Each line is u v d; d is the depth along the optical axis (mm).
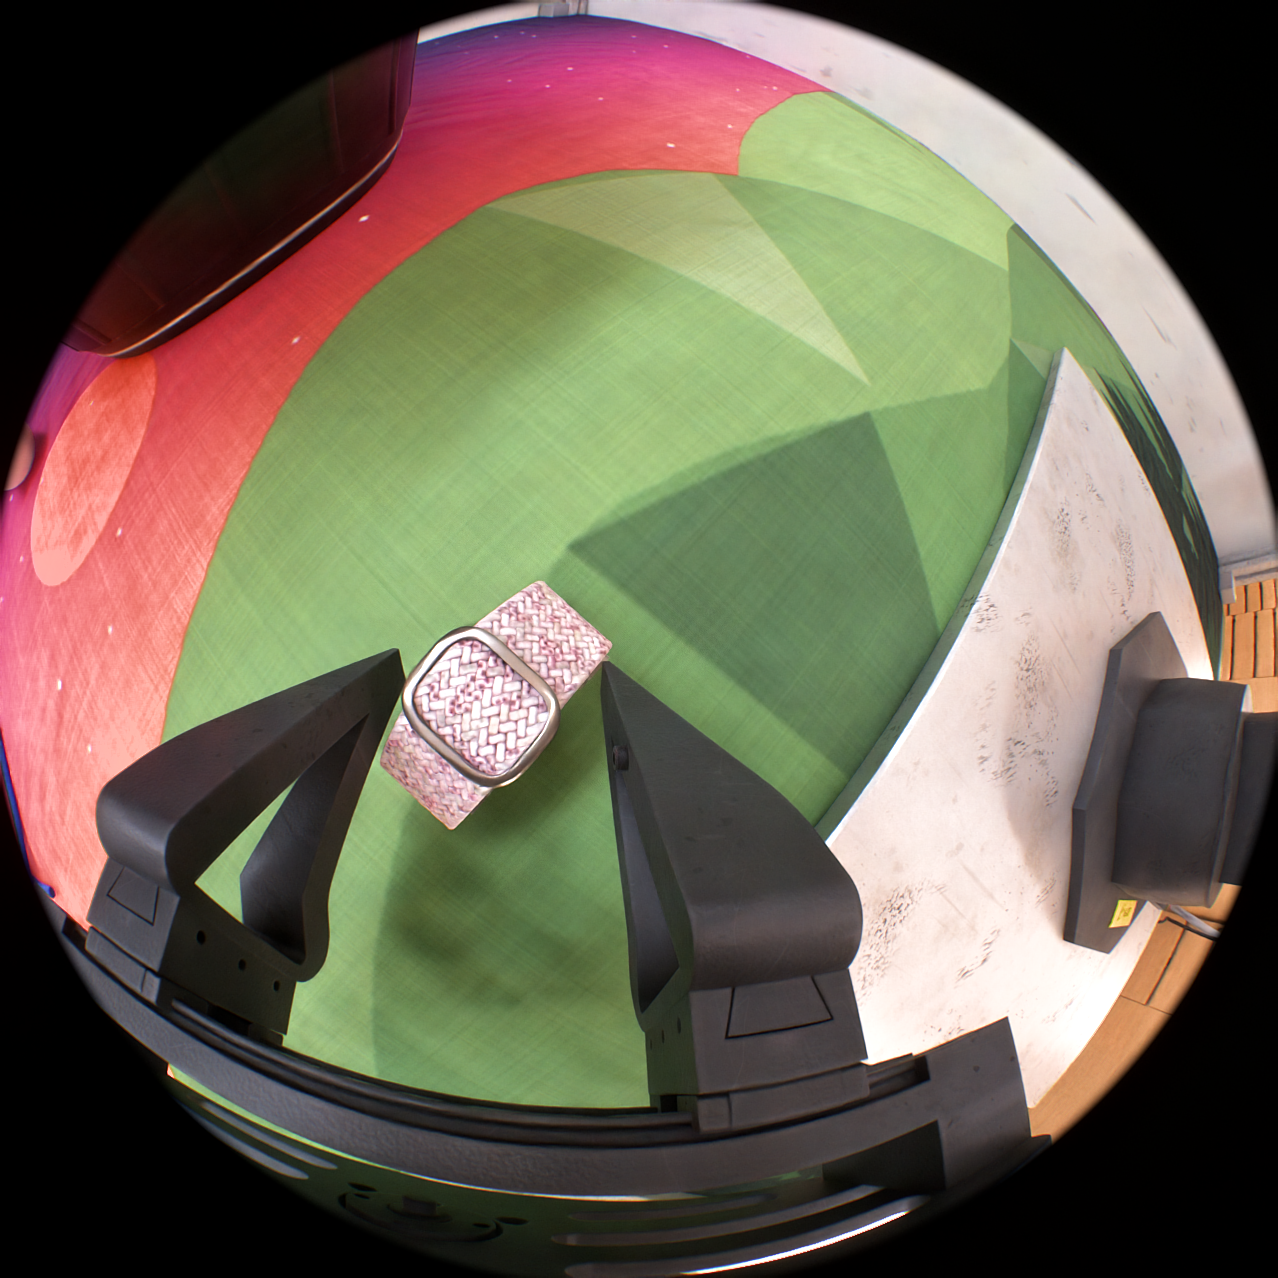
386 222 140
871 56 153
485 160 151
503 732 88
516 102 160
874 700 152
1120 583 173
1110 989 161
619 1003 130
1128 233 132
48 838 84
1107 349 238
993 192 230
